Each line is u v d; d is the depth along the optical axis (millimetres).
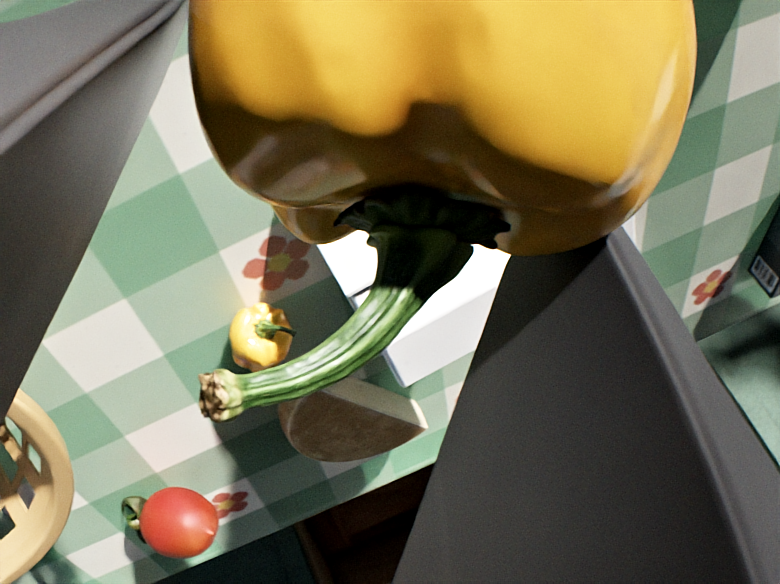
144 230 410
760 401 1486
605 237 57
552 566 51
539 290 65
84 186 55
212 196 400
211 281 452
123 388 517
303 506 715
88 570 723
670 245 508
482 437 66
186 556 596
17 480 500
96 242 409
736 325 1578
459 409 73
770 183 467
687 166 441
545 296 63
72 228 59
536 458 57
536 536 54
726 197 473
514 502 58
